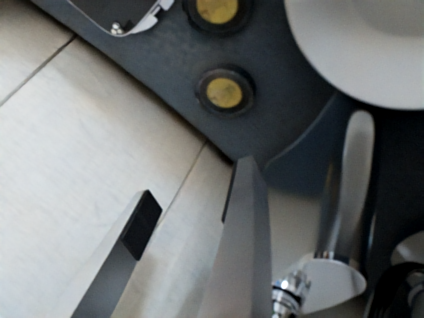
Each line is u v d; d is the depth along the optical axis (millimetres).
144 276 192
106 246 118
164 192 213
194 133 234
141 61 205
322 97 136
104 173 209
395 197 137
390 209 143
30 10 244
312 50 109
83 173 207
